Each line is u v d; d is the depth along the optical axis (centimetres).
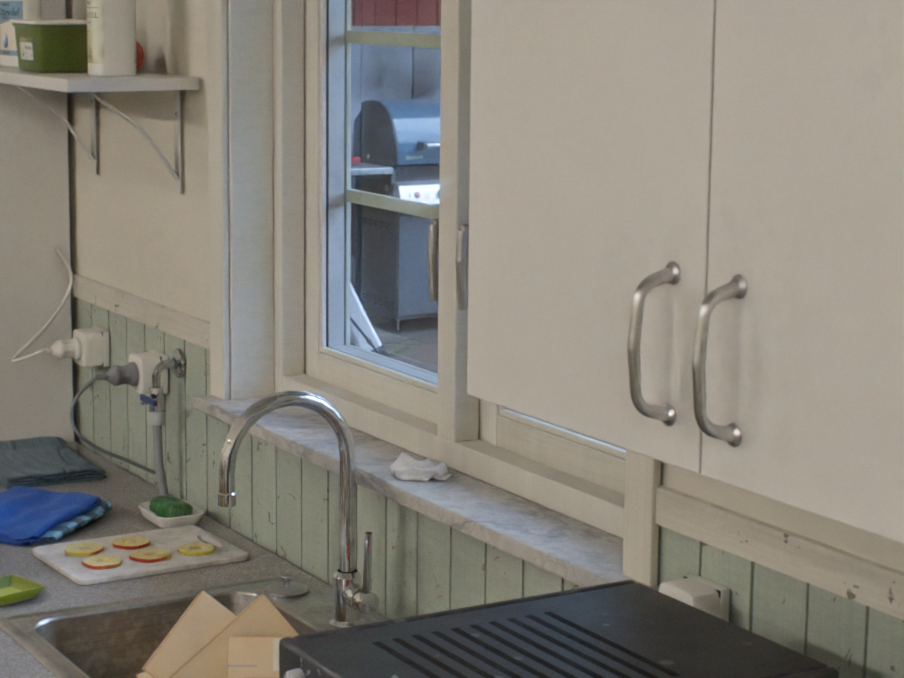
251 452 340.2
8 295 400.4
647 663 188.8
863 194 155.2
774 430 166.8
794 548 216.8
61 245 404.4
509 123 198.6
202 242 351.6
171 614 305.5
